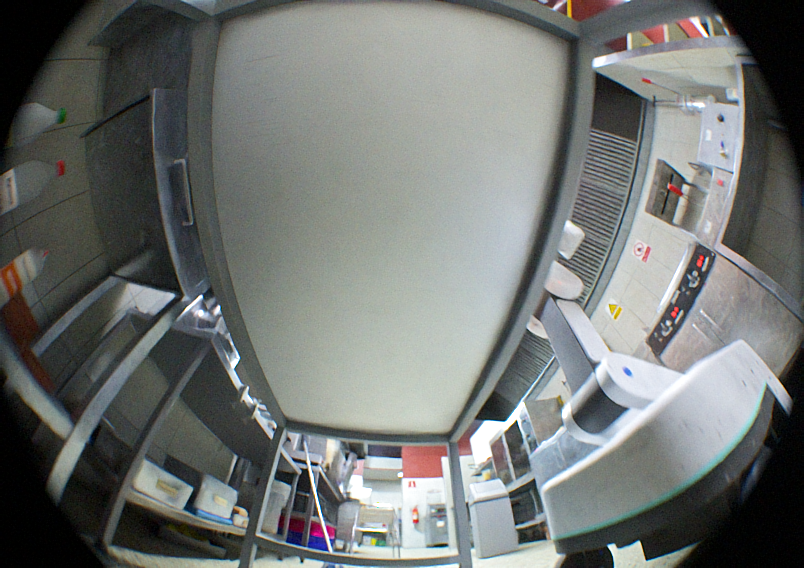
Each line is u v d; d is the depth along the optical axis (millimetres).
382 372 675
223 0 178
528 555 731
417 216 455
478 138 380
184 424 856
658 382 297
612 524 137
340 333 600
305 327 593
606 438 343
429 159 403
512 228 463
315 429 862
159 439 633
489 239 476
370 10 259
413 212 451
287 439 1657
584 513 201
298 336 610
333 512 2299
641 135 1124
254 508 495
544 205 436
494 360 617
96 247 420
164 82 313
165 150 333
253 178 410
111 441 227
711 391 111
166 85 320
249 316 582
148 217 384
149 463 268
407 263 503
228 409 827
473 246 484
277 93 332
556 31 238
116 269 456
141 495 178
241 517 573
